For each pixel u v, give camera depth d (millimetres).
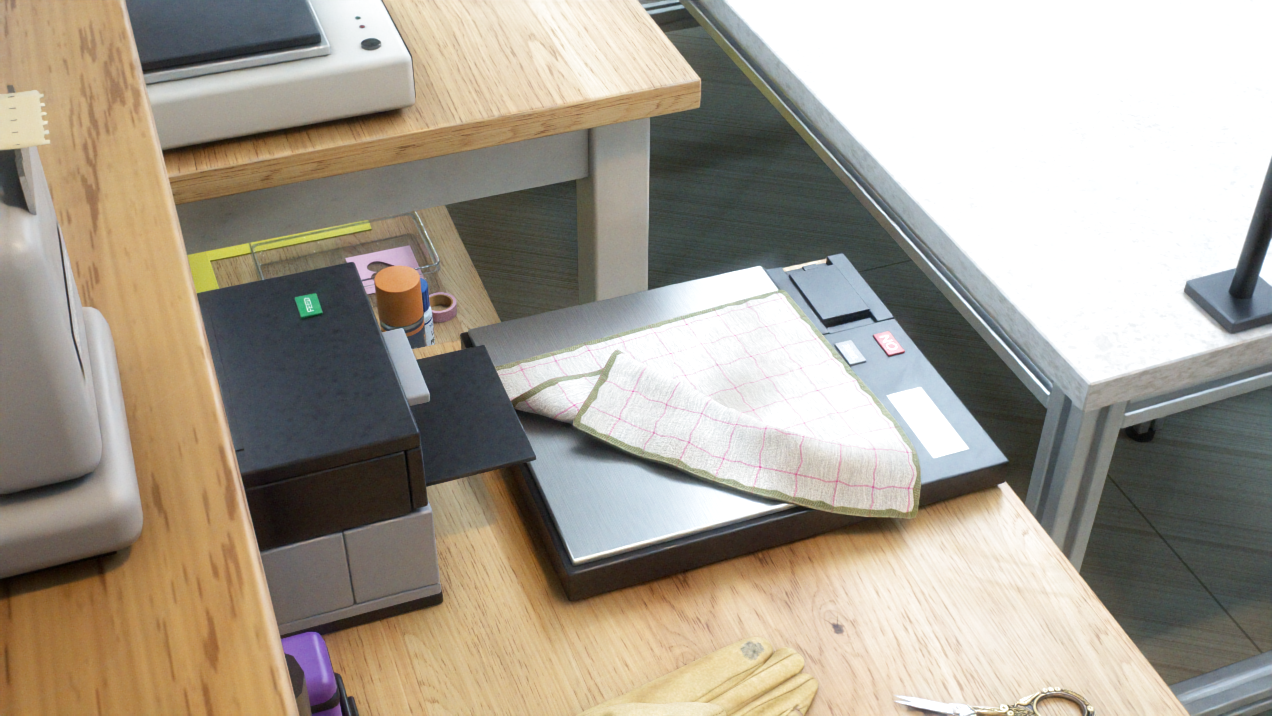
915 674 940
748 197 2673
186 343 266
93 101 329
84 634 216
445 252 2114
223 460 243
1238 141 1399
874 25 1569
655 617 974
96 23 357
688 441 1030
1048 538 1029
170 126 1074
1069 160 1373
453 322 1994
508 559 1011
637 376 1066
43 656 213
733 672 926
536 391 1055
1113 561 2015
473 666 942
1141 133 1409
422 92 1164
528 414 1068
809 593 990
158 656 213
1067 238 1279
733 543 999
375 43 1120
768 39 1544
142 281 280
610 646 955
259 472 861
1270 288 1207
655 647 955
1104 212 1309
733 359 1110
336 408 900
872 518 1034
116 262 284
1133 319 1195
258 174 1098
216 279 2063
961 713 912
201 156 1093
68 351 206
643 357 1111
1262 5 1609
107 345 246
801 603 983
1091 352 1163
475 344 1128
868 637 962
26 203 202
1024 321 1201
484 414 1002
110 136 318
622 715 885
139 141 317
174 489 238
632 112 1179
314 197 1173
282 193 1161
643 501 1003
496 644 956
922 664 946
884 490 1017
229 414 894
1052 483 1237
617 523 987
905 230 1384
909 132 1408
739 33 1594
